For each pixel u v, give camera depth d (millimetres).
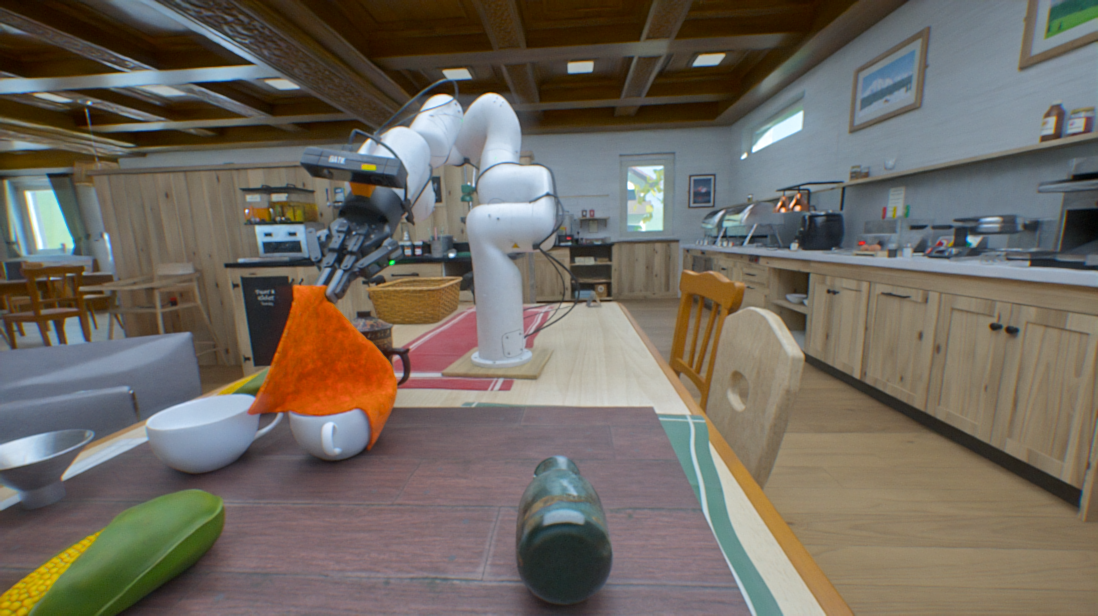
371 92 4359
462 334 1170
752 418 722
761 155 5327
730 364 858
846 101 3669
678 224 6608
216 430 468
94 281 4894
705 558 336
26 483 415
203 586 323
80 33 3434
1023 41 2206
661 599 300
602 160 6519
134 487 461
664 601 298
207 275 3559
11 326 3916
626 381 756
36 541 379
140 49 3912
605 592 307
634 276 6775
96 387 1265
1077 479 1460
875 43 3309
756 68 4766
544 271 6257
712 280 1249
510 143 923
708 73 5109
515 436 553
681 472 458
